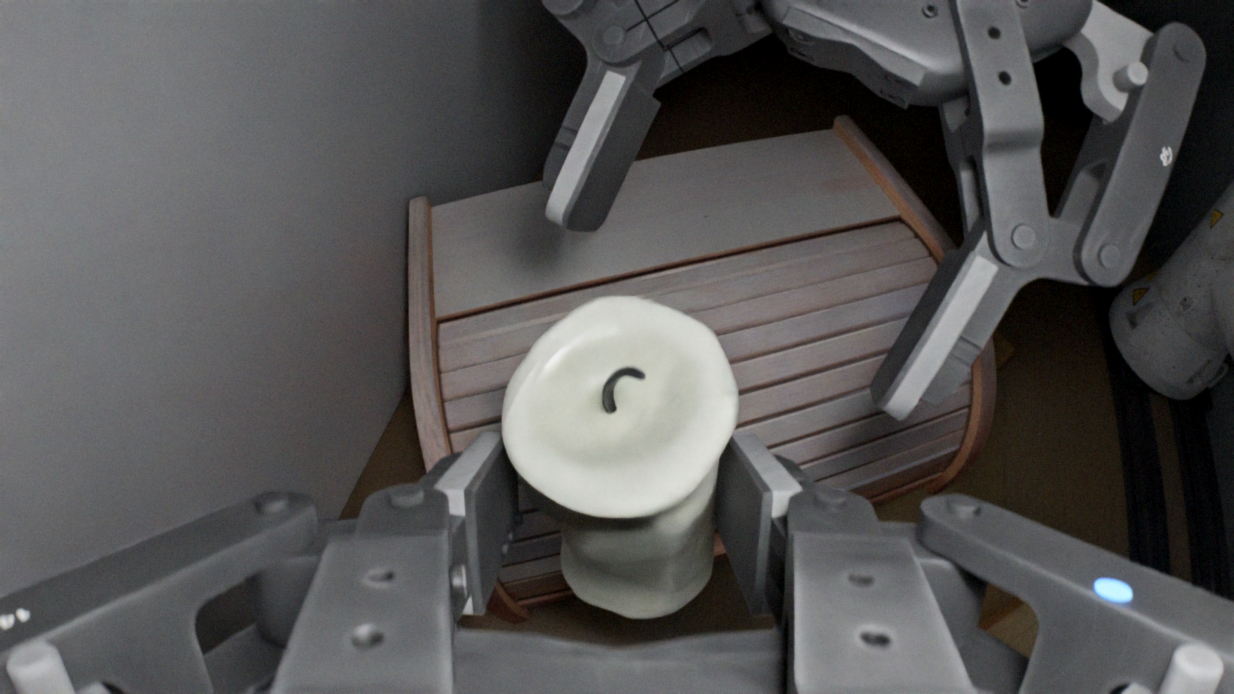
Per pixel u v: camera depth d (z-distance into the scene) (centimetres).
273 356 35.2
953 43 9.0
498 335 35.5
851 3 9.6
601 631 40.1
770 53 87.5
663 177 43.4
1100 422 46.4
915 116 76.2
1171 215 81.4
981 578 6.2
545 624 40.5
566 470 9.1
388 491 7.1
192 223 26.4
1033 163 8.8
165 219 24.6
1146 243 89.6
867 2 9.5
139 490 25.5
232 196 28.8
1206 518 36.3
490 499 9.1
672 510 10.1
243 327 32.0
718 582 41.8
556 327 10.8
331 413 42.7
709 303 36.1
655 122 76.3
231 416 32.2
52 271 18.7
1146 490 38.9
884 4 9.3
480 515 8.3
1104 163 8.8
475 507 8.0
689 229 40.0
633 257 38.7
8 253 16.2
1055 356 51.2
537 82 63.9
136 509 25.3
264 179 30.8
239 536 5.6
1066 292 56.0
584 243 39.7
